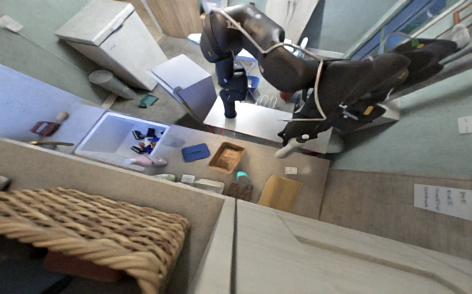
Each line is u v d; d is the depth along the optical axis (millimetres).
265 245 94
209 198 180
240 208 158
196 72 1008
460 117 635
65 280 131
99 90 1702
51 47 1223
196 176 721
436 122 711
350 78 190
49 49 1216
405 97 919
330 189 677
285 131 356
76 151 777
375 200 459
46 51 1205
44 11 1118
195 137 790
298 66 198
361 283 86
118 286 126
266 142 1716
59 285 126
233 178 717
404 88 452
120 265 79
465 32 710
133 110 1870
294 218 169
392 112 902
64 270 109
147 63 1691
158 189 184
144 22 2435
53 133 803
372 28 1624
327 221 617
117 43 1308
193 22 1977
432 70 381
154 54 1735
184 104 1143
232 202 173
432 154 677
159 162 668
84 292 117
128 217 134
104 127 864
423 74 394
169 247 110
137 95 1947
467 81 660
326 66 220
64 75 1366
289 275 71
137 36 1456
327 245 120
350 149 1205
